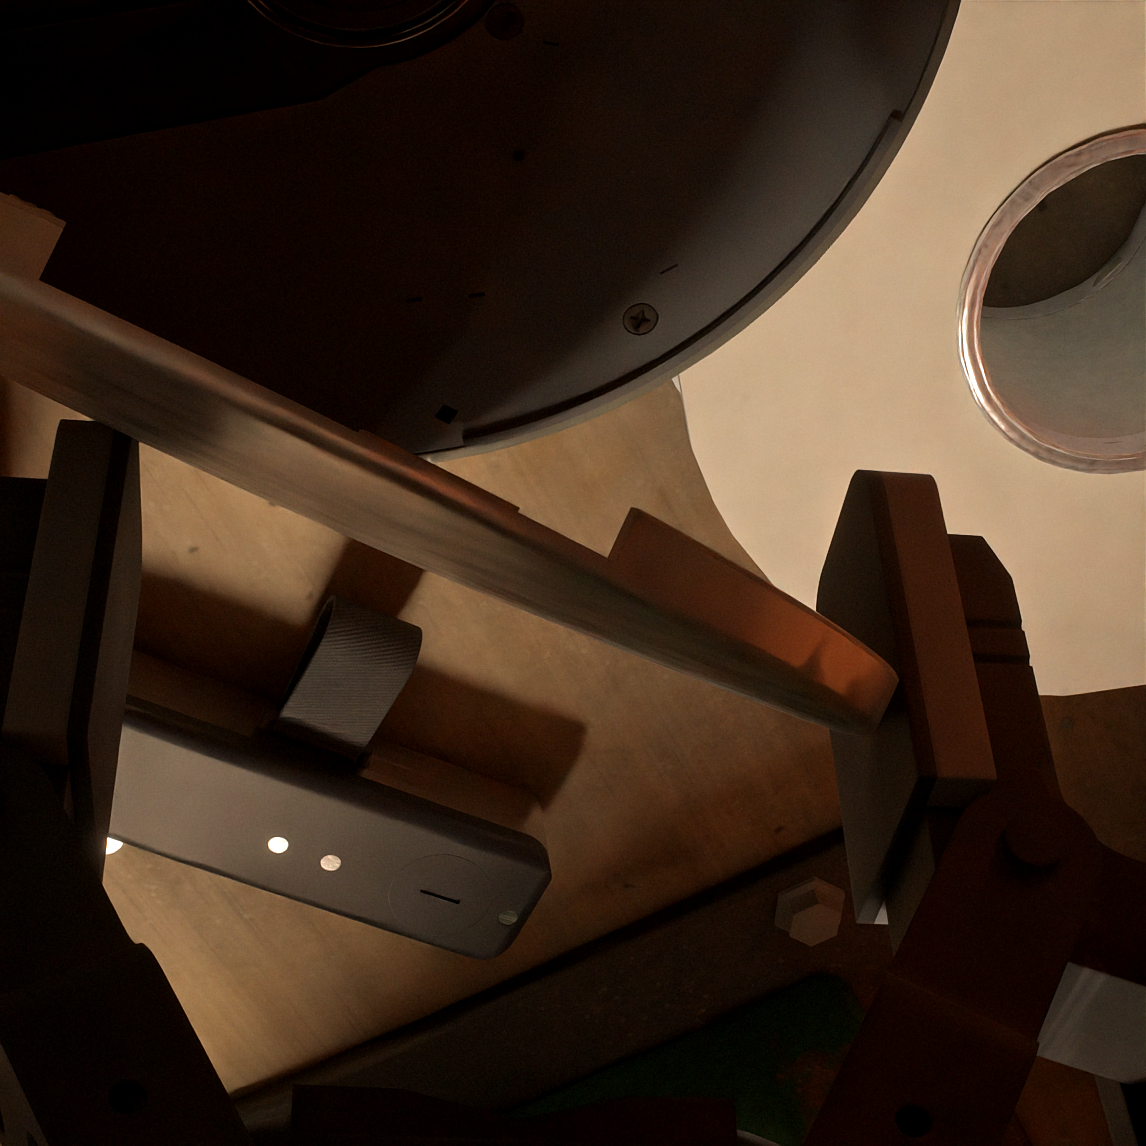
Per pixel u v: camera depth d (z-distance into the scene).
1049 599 0.382
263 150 0.219
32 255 0.111
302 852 0.437
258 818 0.432
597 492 0.436
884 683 0.155
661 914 0.492
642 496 0.438
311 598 0.441
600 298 0.233
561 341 0.236
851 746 0.189
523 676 0.457
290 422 0.114
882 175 0.228
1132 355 0.395
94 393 0.140
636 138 0.223
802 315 0.348
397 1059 0.498
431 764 0.455
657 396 0.427
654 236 0.230
